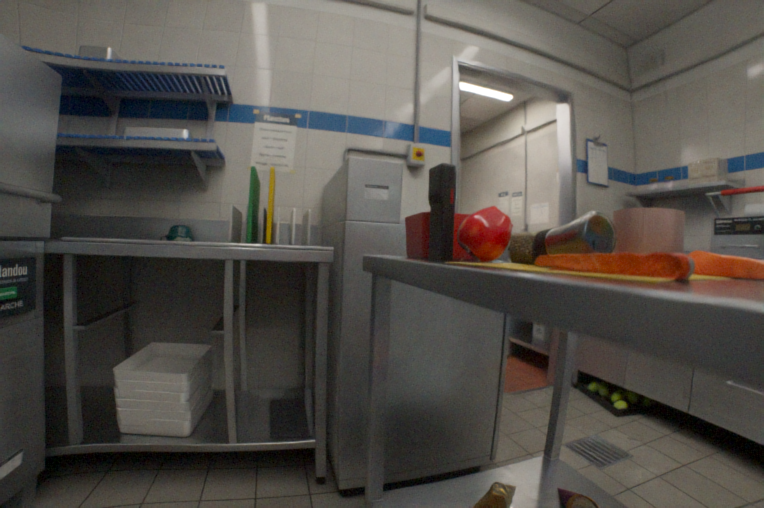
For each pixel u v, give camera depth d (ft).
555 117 10.813
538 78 7.069
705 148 6.310
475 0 6.565
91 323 3.336
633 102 8.036
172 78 4.369
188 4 4.911
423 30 6.216
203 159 5.022
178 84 4.659
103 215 4.664
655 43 7.251
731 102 5.810
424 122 6.260
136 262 4.864
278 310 5.571
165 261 5.009
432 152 6.320
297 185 5.614
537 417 6.048
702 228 6.420
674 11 6.445
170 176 4.993
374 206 3.798
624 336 0.648
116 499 3.231
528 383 7.819
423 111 6.249
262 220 4.011
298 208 5.630
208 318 5.232
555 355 7.615
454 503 2.735
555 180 11.091
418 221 2.301
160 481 3.625
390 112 6.059
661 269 0.934
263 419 4.409
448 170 1.949
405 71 6.125
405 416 3.972
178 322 5.085
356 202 3.737
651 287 0.658
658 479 3.905
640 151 7.942
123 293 4.656
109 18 4.546
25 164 2.602
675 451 4.507
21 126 2.538
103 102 4.592
